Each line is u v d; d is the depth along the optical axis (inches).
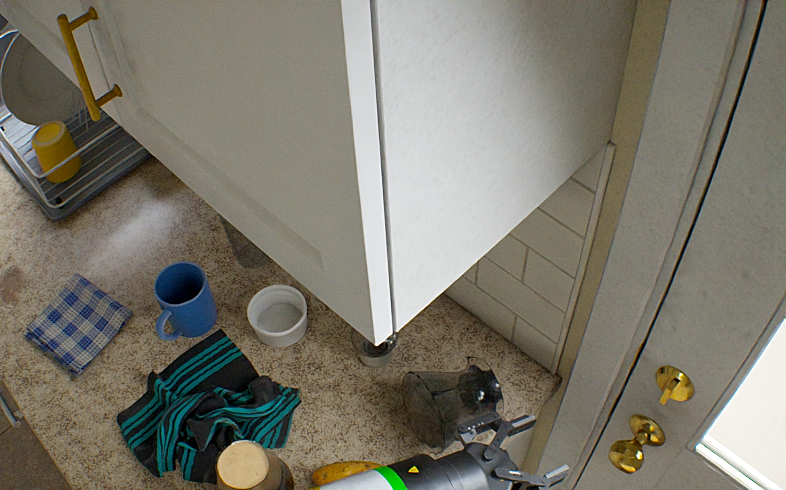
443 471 31.13
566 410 42.61
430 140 18.38
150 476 38.54
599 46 22.85
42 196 51.21
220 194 25.01
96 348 43.65
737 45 21.20
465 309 45.16
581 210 31.76
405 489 30.07
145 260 48.40
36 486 74.01
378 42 14.79
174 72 22.49
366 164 17.01
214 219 50.48
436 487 30.54
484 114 19.68
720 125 23.73
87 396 41.80
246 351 43.74
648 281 30.61
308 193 20.40
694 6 20.91
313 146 17.75
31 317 45.59
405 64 15.87
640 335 34.24
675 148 25.20
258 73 18.28
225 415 39.91
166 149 26.71
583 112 24.75
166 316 41.64
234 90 19.95
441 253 22.40
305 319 43.77
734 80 22.13
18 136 57.43
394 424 40.48
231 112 20.99
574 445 44.50
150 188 52.67
